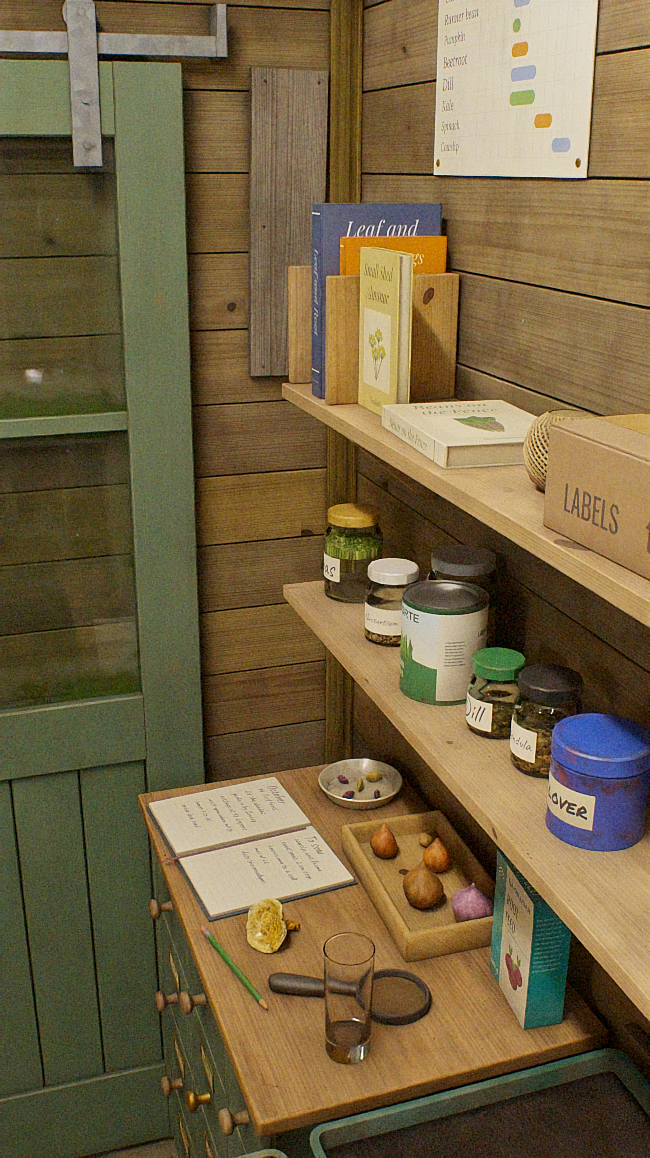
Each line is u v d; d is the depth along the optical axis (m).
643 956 0.890
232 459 1.856
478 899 1.403
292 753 2.075
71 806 1.912
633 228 1.084
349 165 1.756
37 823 1.901
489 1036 1.249
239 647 1.970
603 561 0.873
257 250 1.742
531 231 1.268
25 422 1.680
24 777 1.867
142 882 2.006
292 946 1.396
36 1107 2.077
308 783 1.772
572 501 0.912
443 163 1.450
